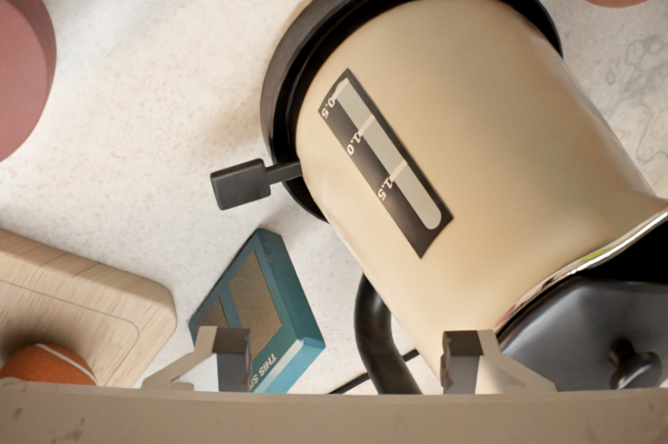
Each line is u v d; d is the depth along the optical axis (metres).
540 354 0.323
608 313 0.322
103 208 0.493
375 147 0.394
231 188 0.461
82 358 0.505
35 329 0.505
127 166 0.481
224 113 0.479
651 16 0.528
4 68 0.359
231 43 0.453
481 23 0.415
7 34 0.350
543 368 0.328
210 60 0.455
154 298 0.524
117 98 0.452
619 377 0.321
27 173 0.462
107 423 0.187
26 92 0.370
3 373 0.478
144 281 0.531
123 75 0.444
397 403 0.198
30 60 0.361
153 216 0.508
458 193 0.354
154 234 0.517
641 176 0.357
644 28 0.533
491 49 0.400
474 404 0.198
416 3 0.429
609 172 0.343
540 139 0.356
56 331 0.511
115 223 0.502
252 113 0.485
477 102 0.375
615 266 0.432
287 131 0.483
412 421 0.192
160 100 0.461
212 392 0.202
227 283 0.544
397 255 0.375
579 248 0.318
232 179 0.457
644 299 0.328
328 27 0.445
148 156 0.481
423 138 0.377
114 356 0.539
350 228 0.416
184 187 0.502
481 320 0.329
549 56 0.413
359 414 0.194
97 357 0.535
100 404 0.194
